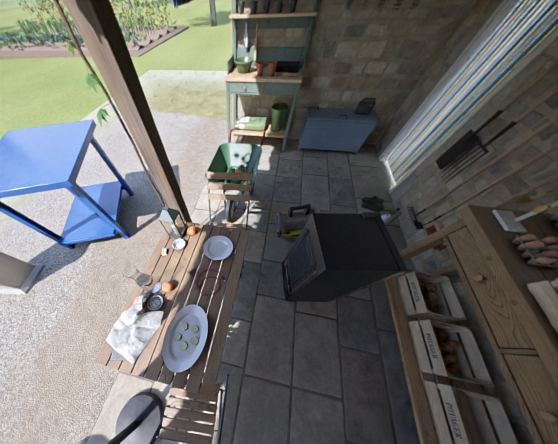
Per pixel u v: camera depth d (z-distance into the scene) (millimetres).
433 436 956
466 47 1595
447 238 1005
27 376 1375
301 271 1189
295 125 2776
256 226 2037
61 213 2284
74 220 1942
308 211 1592
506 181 1159
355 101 2373
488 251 792
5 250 2017
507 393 981
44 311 1633
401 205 1995
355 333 1429
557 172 961
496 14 1413
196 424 841
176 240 1047
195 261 992
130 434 1123
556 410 574
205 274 948
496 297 762
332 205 2154
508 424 862
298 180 2416
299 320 1498
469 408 1000
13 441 1186
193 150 2910
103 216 1659
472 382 979
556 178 925
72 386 1329
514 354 690
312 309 1539
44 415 1250
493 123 1293
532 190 1000
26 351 1467
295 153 2741
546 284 639
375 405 1201
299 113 2626
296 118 2691
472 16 1612
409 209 1875
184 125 3366
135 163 2790
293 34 1988
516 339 685
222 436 1155
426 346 1136
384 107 2363
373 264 858
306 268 1104
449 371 1034
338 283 1048
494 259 767
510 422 952
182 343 769
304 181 2399
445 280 1261
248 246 1901
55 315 1610
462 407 1004
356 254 890
